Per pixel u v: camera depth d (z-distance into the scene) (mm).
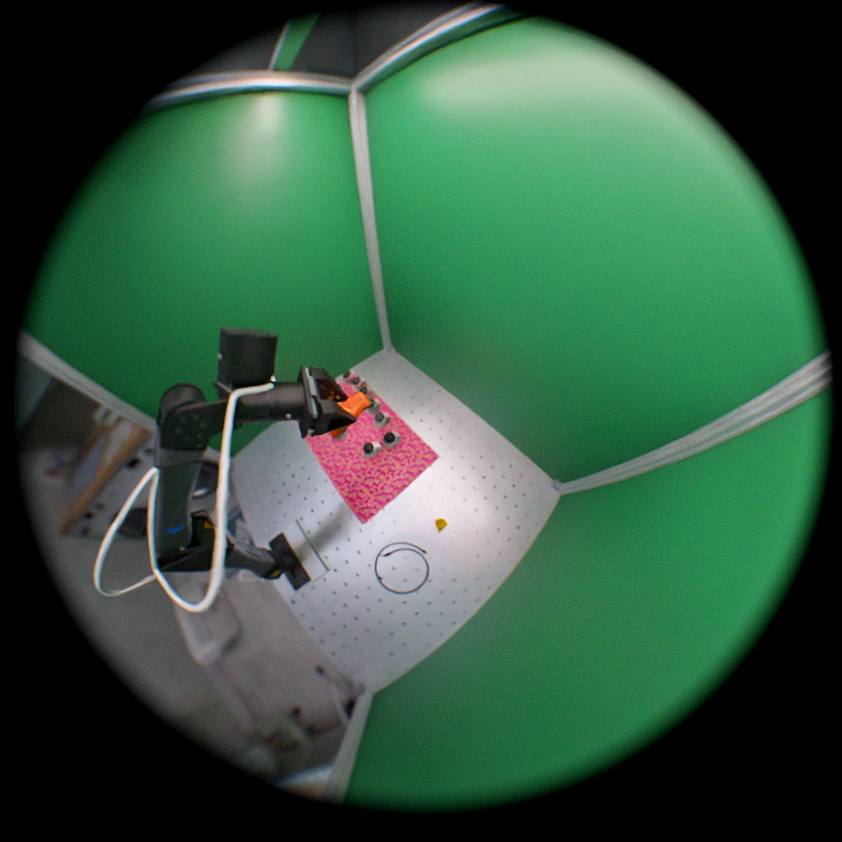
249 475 562
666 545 121
